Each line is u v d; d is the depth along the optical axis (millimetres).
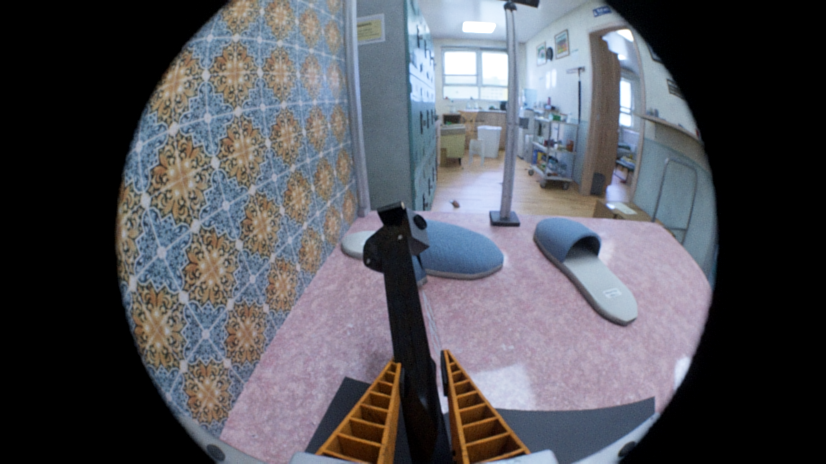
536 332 278
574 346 251
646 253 400
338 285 374
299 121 321
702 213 837
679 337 205
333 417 195
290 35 250
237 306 221
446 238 381
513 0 317
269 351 260
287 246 318
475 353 262
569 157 3135
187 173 153
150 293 114
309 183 368
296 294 339
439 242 377
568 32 2358
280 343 273
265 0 169
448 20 3428
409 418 107
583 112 2553
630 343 233
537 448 156
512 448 63
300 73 299
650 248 414
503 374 234
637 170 1644
